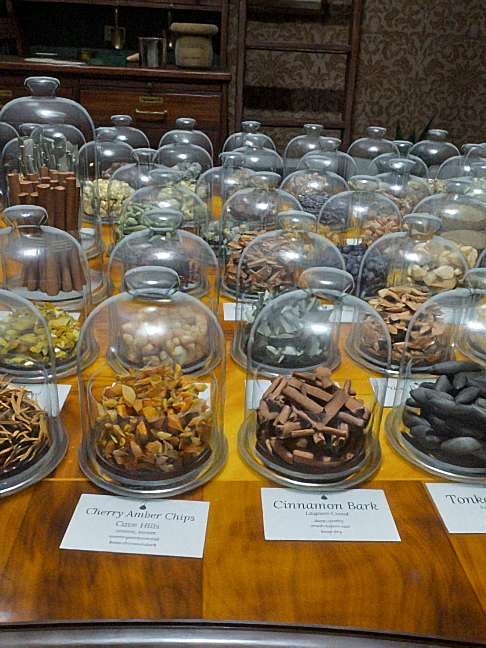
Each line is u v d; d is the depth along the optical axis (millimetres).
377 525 347
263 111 2733
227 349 534
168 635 281
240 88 2062
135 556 319
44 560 314
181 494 364
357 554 328
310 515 351
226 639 281
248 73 2657
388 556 328
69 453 393
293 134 2781
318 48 2028
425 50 2667
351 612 294
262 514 352
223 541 331
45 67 2085
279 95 2708
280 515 350
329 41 2627
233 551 325
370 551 330
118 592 298
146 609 290
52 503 351
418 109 2771
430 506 365
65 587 299
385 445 418
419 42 2652
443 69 2704
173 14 2523
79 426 420
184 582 305
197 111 2201
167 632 282
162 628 284
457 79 2725
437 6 2596
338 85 2702
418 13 2603
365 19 2600
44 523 337
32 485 364
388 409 459
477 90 2751
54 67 2087
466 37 2654
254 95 2700
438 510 360
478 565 325
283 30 2598
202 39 2157
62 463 384
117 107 2179
